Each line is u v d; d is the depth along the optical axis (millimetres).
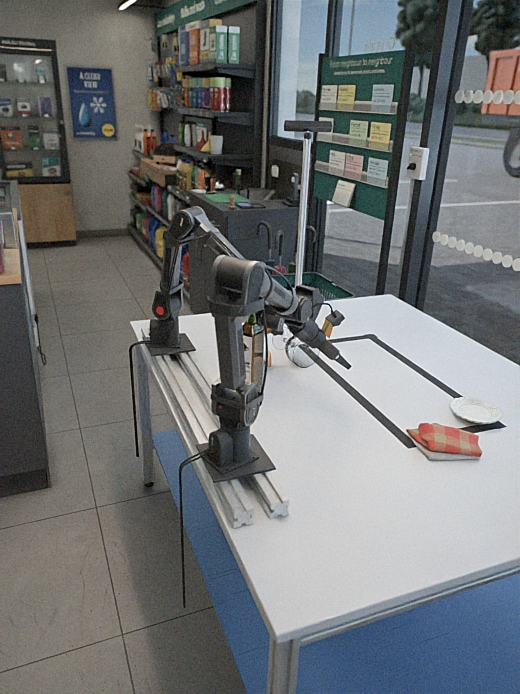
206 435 1295
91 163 5902
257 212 3033
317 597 933
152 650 1623
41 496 2222
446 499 1174
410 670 1342
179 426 1401
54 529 2057
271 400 1535
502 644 1415
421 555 1027
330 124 1951
